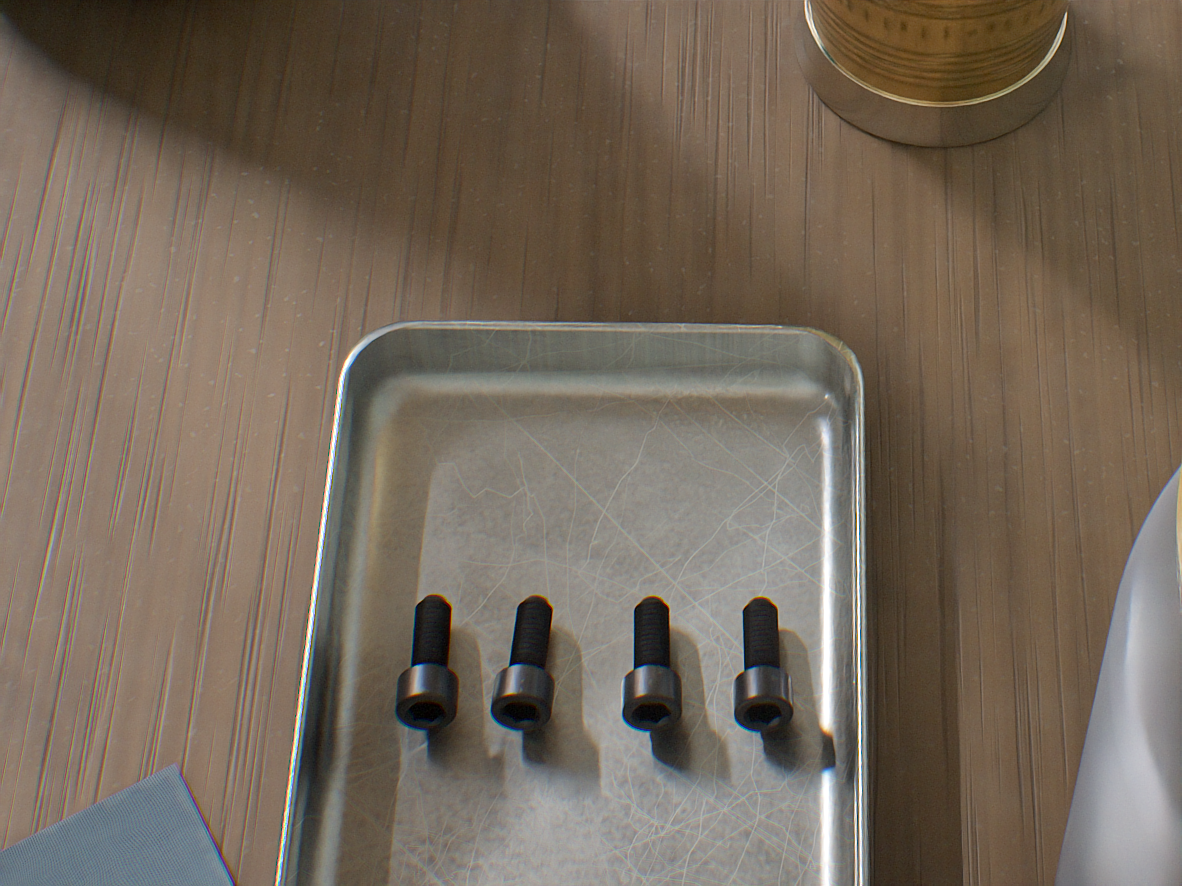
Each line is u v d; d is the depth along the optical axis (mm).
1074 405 512
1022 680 477
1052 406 511
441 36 557
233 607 477
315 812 450
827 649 475
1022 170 544
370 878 447
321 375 507
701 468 497
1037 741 470
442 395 503
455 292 520
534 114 547
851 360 494
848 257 529
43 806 453
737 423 503
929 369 515
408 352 498
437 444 497
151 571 481
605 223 531
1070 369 516
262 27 556
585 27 561
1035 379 515
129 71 548
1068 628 483
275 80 548
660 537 488
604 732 464
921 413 509
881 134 546
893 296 524
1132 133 552
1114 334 522
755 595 482
